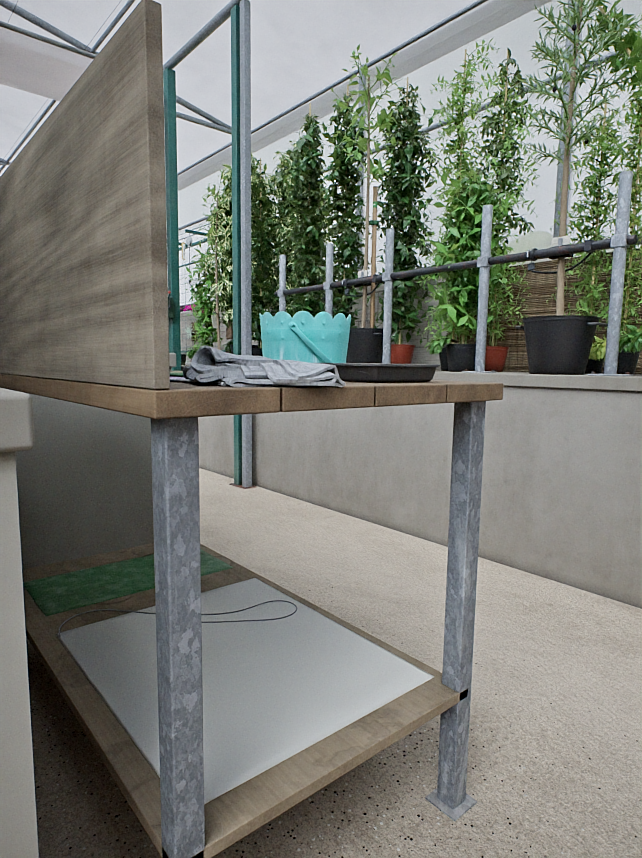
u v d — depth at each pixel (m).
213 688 1.000
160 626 0.631
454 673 1.004
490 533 2.359
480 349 2.386
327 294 3.121
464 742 1.029
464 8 3.359
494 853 0.945
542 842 0.968
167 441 0.586
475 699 1.381
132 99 0.539
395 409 2.726
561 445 2.091
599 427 1.979
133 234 0.560
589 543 2.036
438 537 2.577
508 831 0.990
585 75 2.083
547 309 2.991
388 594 2.006
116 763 0.813
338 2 3.497
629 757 1.182
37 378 0.902
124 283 0.588
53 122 0.737
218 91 4.667
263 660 1.097
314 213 3.428
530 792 1.081
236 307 3.603
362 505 2.958
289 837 0.971
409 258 3.344
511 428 2.247
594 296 2.626
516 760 1.169
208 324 4.461
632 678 1.483
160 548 0.615
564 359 2.078
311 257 3.432
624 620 1.824
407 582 2.119
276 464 3.549
